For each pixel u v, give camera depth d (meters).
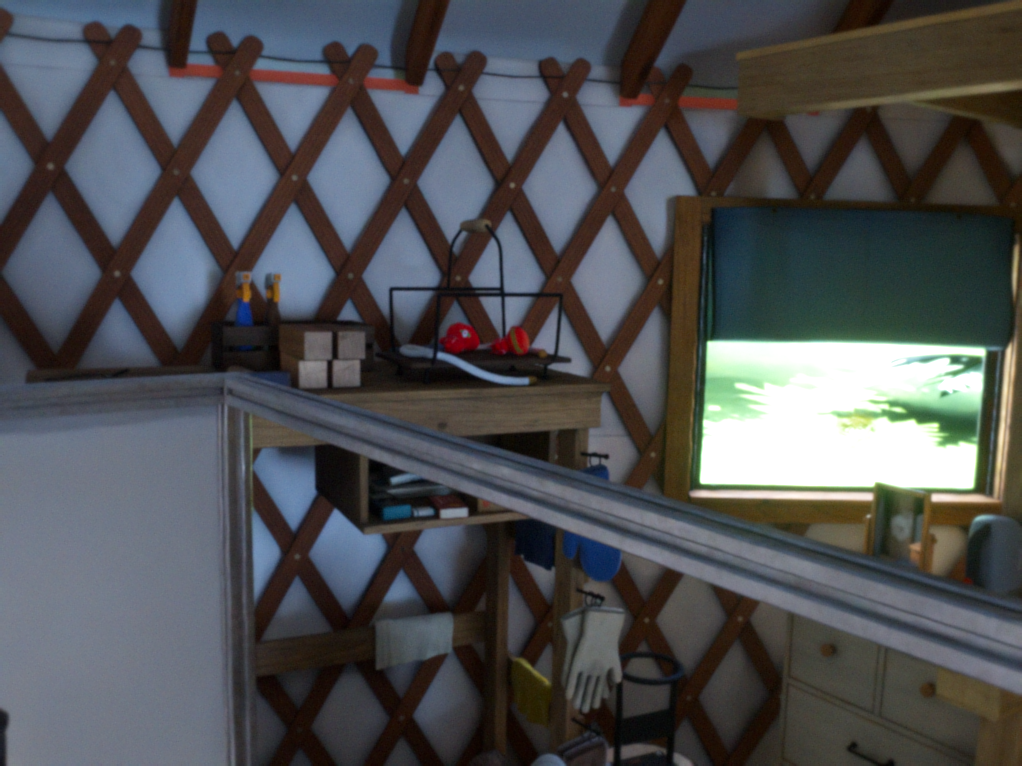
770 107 2.415
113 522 1.029
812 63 2.304
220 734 1.130
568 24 2.620
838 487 3.041
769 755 3.162
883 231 2.842
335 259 2.678
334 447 2.248
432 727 2.972
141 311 2.509
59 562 1.000
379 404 2.035
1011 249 2.862
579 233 2.833
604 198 2.832
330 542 2.803
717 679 3.116
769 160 2.915
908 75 2.101
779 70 2.385
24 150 2.366
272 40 2.569
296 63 2.619
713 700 3.125
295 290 2.682
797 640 2.608
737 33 2.679
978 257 2.839
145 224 2.477
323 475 2.352
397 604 2.889
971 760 2.206
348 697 2.882
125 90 2.425
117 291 2.468
